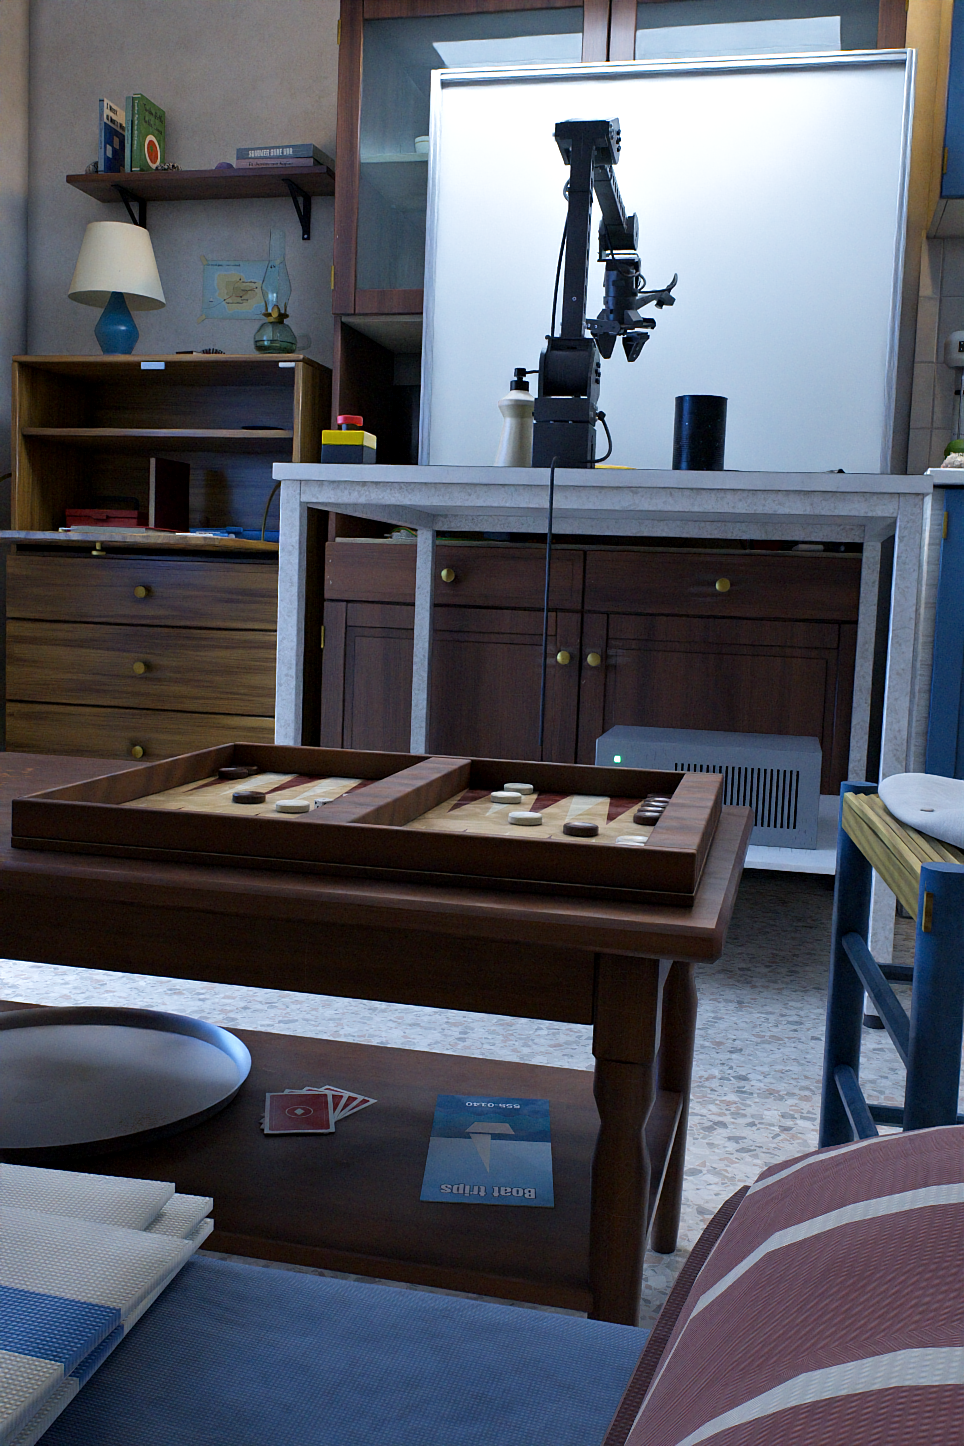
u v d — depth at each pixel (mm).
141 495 3553
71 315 3582
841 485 1879
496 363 2826
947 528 2542
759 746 2133
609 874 851
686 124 2702
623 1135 856
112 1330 310
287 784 1237
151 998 1955
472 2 2846
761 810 2108
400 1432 320
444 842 873
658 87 2708
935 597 2576
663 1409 192
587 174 2005
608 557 2878
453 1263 901
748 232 2694
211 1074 1221
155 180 3313
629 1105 848
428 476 2005
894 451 3125
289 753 1305
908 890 854
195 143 3460
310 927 894
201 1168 1032
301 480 2059
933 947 800
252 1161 1048
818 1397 159
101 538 2746
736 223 2698
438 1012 1942
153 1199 383
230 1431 315
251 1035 1339
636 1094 848
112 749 3223
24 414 3259
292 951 899
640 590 2866
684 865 841
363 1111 1156
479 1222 961
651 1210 993
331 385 3245
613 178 2253
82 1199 382
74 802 934
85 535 2754
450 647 2979
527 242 2790
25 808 937
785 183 2671
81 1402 322
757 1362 184
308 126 3387
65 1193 385
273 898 849
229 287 3470
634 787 1234
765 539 2713
